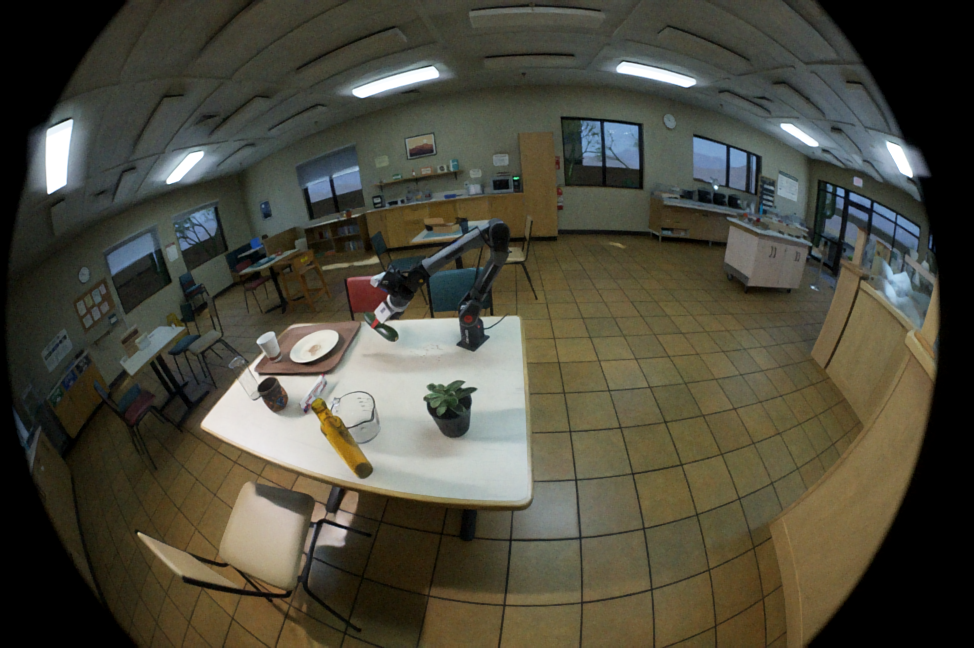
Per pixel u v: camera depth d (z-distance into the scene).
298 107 2.773
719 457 0.961
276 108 2.454
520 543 0.897
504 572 0.787
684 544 0.664
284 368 0.919
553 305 2.654
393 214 4.774
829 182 1.835
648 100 3.341
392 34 1.520
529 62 2.502
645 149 3.894
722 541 0.577
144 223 2.540
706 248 4.009
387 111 4.203
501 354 0.886
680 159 3.791
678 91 2.665
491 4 1.270
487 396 0.732
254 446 0.586
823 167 1.855
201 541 0.652
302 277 3.434
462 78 3.251
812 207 2.786
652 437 1.226
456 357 0.898
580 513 0.970
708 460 0.977
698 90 2.302
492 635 0.537
